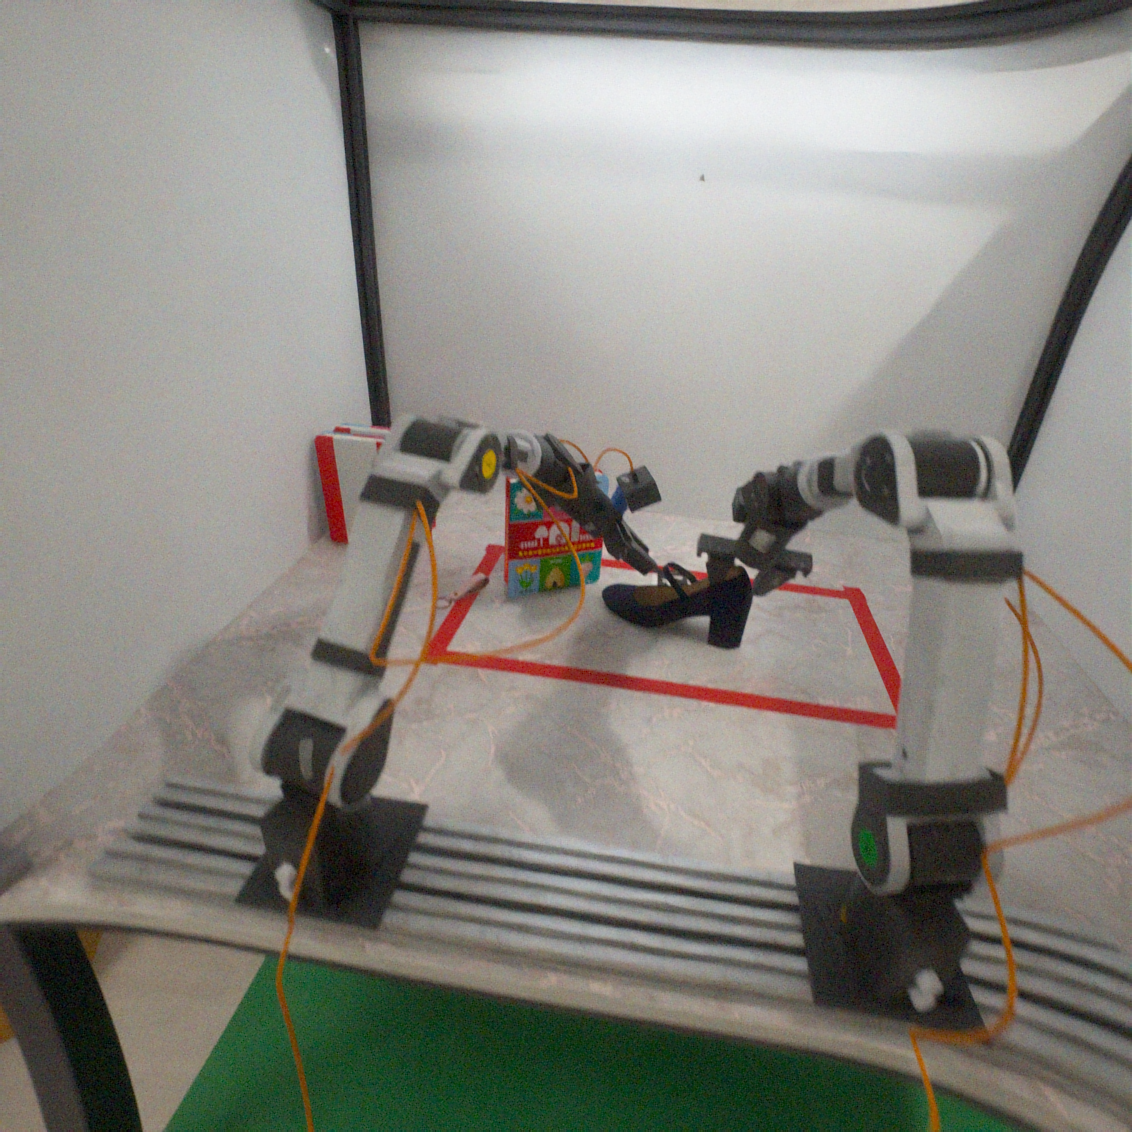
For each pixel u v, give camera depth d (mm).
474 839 630
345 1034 1036
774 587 899
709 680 895
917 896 476
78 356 646
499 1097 976
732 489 1318
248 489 954
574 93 1041
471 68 1043
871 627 1036
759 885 604
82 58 640
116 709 749
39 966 659
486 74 1045
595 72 1023
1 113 580
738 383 1219
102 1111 792
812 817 706
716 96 1016
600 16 970
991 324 1112
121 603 740
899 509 459
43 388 614
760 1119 975
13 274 581
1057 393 1110
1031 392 1143
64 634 668
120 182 672
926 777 465
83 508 673
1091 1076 499
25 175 590
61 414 635
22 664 627
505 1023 1064
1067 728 852
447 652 914
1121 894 649
